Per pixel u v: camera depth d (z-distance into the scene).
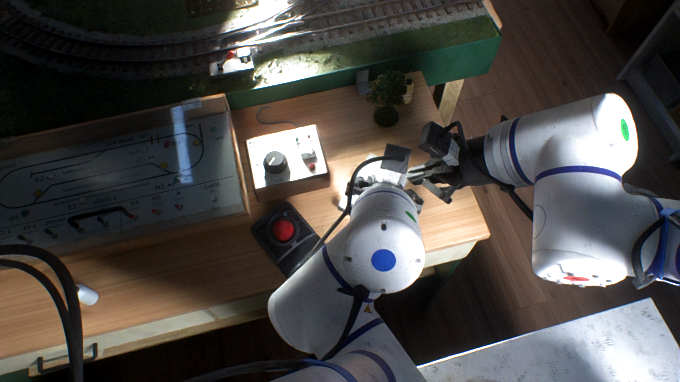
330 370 0.452
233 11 1.209
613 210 0.552
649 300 0.898
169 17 1.204
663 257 0.534
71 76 1.125
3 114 1.080
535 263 0.580
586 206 0.554
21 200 0.990
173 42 1.145
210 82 1.109
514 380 0.841
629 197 0.570
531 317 1.686
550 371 0.846
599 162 0.570
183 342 1.673
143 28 1.189
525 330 1.667
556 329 0.878
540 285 1.737
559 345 0.865
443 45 1.144
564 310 1.695
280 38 1.145
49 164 1.028
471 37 1.149
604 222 0.547
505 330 1.668
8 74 1.132
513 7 2.358
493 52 1.192
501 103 2.101
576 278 0.573
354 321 0.580
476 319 1.687
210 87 1.102
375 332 0.601
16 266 0.316
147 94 1.097
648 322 0.880
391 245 0.570
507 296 1.721
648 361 0.850
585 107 0.587
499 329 1.670
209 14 1.206
